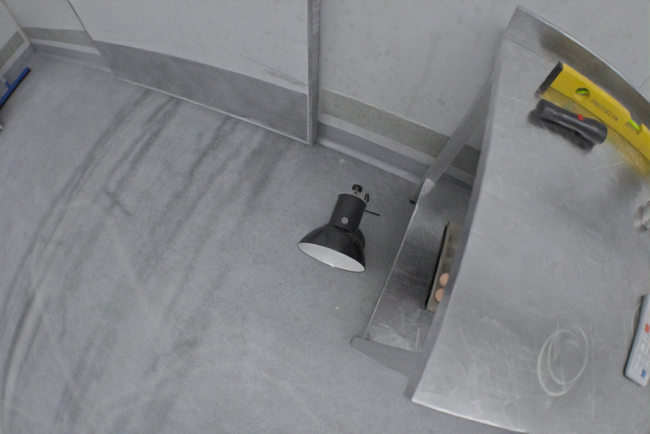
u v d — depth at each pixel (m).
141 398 0.935
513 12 0.455
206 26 0.891
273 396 0.962
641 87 0.414
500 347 0.299
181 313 1.065
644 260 0.328
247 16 0.793
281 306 1.082
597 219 0.357
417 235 0.947
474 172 1.049
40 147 1.361
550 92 0.450
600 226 0.352
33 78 1.611
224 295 1.094
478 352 0.298
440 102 0.858
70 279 1.096
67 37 1.376
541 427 0.255
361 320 1.063
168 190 1.251
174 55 1.109
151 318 1.053
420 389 0.286
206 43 0.973
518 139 0.405
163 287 1.099
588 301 0.312
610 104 0.393
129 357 0.992
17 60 1.585
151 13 0.911
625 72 0.424
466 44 0.645
